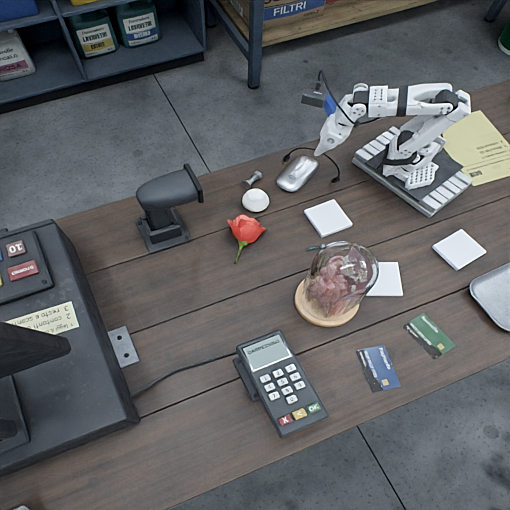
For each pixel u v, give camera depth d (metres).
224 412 0.798
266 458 0.766
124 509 0.729
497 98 1.149
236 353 0.841
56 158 2.215
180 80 2.463
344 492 1.573
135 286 0.905
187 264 0.928
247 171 1.037
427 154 0.926
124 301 0.890
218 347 0.851
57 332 0.749
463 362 0.843
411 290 0.908
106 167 2.194
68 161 2.208
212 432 0.783
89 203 2.100
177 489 0.743
